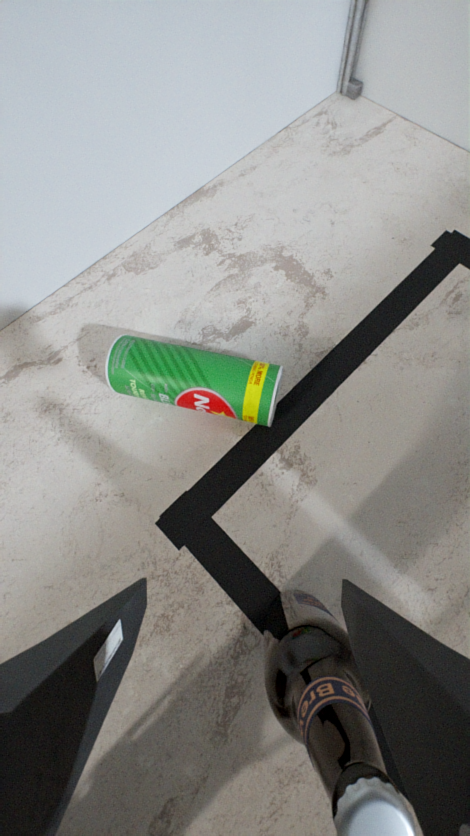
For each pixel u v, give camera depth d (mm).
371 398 385
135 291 445
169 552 336
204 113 432
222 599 321
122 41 325
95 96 339
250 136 507
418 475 355
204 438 375
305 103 542
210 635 312
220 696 296
